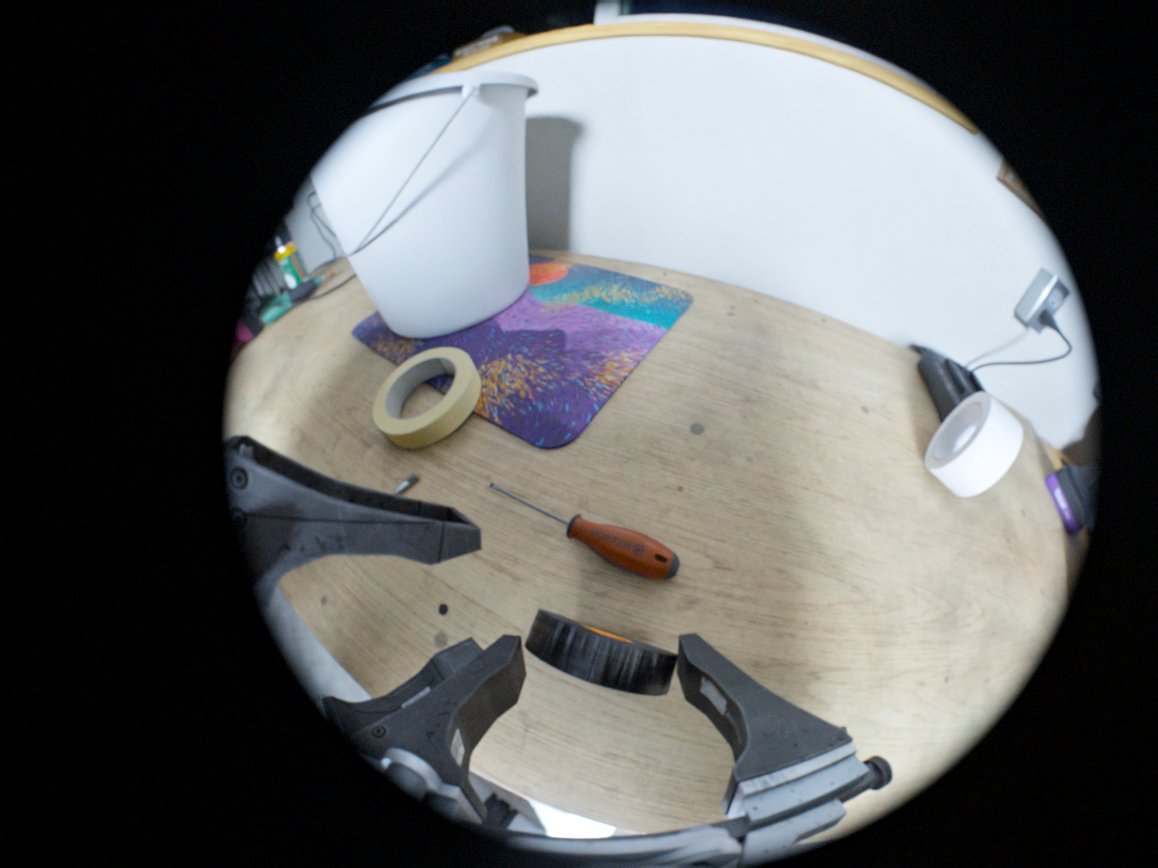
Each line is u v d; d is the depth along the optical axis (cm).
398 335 30.6
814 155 28.6
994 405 18.7
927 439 29.7
